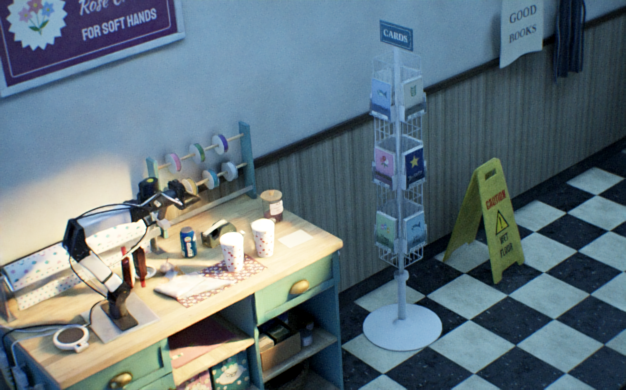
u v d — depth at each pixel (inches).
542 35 212.52
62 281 148.50
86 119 148.72
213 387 156.72
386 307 201.68
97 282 152.15
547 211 232.41
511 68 213.74
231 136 168.63
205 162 166.82
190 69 158.25
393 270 210.34
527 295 202.93
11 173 143.41
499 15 205.12
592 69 235.13
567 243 219.46
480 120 212.67
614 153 255.38
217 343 154.75
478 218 217.13
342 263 198.68
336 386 174.88
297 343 164.69
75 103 146.53
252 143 172.30
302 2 168.84
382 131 174.38
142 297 147.76
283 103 173.88
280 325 166.31
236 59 163.69
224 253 150.65
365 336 194.24
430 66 196.21
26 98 140.93
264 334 164.36
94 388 136.51
